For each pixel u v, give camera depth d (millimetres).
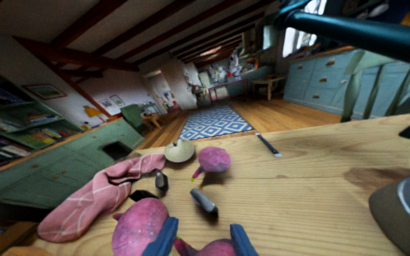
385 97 844
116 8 1225
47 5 1058
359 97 992
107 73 3652
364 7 981
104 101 4526
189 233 138
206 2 1684
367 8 1061
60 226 193
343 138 203
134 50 2424
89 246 158
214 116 2412
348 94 377
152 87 6041
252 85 3116
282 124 1351
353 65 327
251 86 3139
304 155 193
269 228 121
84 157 1275
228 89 3364
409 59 104
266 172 184
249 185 172
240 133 1442
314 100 1446
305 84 1514
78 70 2986
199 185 199
